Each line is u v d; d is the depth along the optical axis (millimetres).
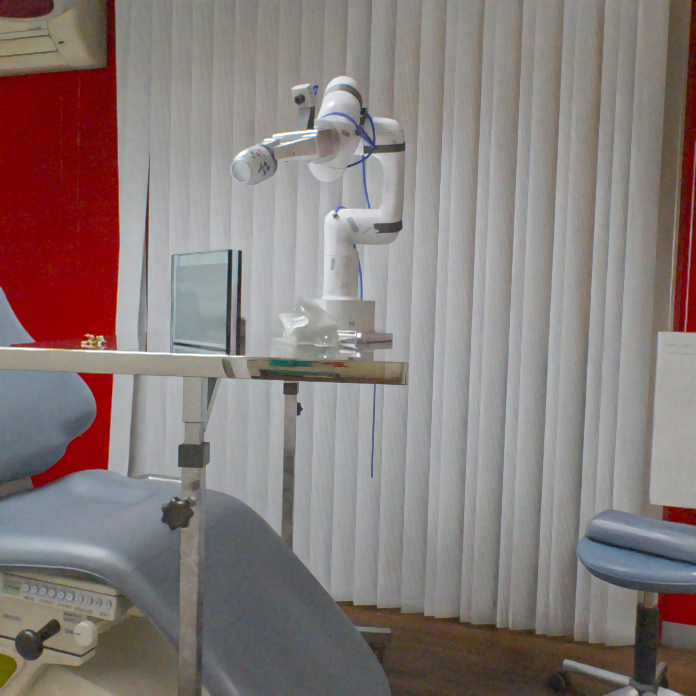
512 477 2306
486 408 2319
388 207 1574
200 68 2584
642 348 2185
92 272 2917
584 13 2175
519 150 2248
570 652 2241
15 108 2999
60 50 2742
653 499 2145
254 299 2555
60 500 1786
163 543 1441
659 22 2129
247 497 2597
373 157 2398
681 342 2102
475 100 2306
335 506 2493
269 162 1139
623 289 2187
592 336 2207
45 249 2984
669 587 1622
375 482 2465
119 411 2715
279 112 2491
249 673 1306
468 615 2372
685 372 2102
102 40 2799
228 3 2548
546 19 2212
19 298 3036
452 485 2373
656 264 2392
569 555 2276
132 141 2671
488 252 2292
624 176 2165
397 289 2397
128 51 2690
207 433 2635
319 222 2465
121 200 2736
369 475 2460
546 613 2298
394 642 2272
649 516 2434
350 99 1379
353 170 2426
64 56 2759
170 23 2632
